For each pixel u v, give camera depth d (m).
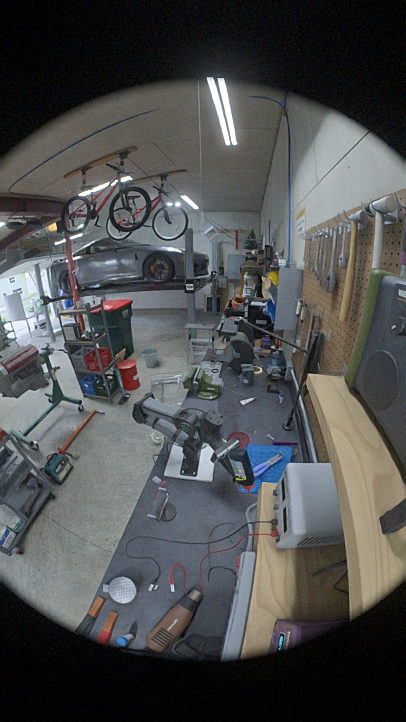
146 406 0.789
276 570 0.271
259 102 0.735
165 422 0.836
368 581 0.060
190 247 3.172
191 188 3.185
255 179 2.610
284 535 0.287
